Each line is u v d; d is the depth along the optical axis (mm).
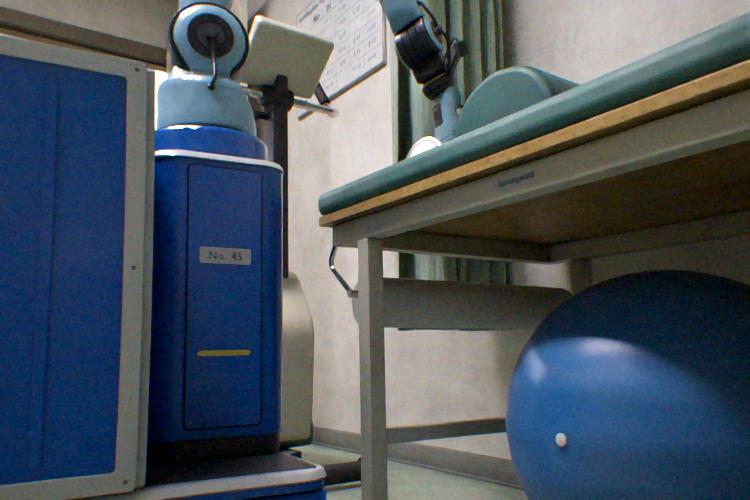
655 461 751
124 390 760
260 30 1629
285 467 872
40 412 721
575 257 1416
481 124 943
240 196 1008
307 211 2633
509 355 1687
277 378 1012
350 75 2391
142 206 793
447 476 1790
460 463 1800
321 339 2484
